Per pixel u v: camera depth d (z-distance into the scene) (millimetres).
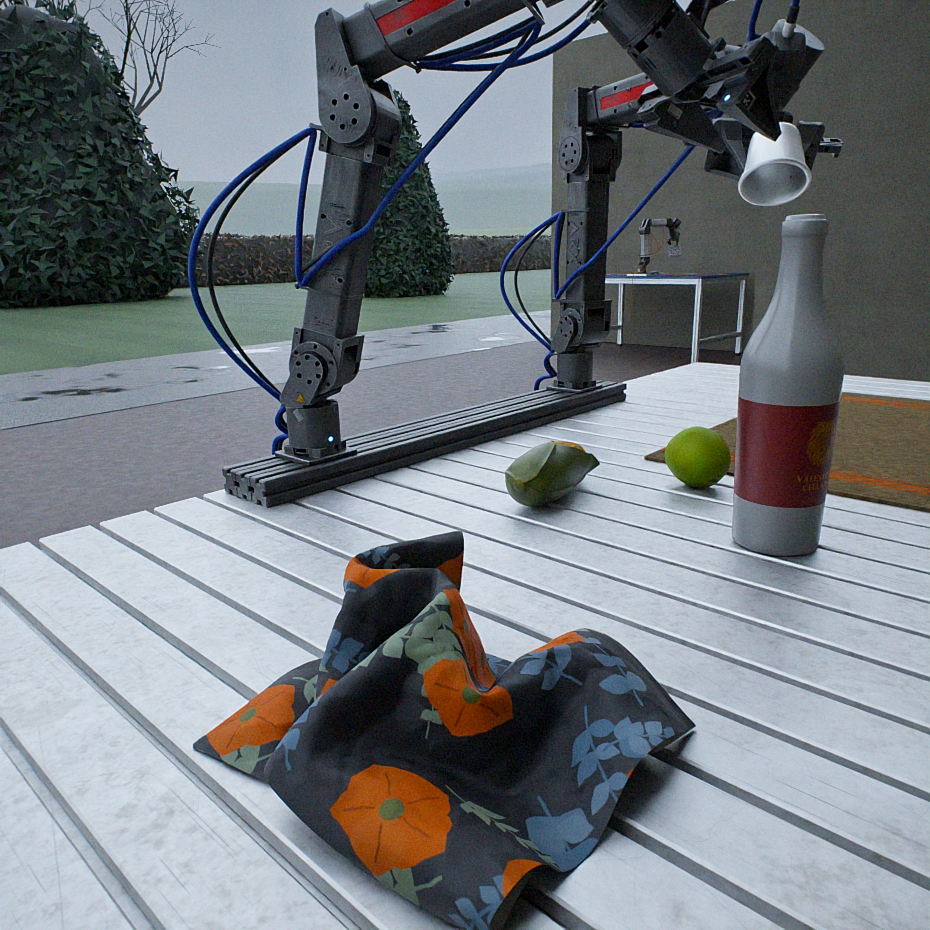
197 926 292
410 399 5152
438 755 361
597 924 289
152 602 570
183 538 700
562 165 1123
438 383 5766
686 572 602
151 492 3213
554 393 1217
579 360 1208
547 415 1134
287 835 337
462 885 281
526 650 489
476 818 316
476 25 697
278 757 339
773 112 671
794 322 582
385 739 357
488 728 357
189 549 673
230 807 371
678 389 1396
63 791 369
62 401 5344
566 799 349
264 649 498
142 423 4583
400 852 299
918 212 4765
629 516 731
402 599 422
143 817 350
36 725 421
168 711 432
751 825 337
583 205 1123
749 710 420
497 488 829
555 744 373
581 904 298
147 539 699
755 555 635
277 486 782
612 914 293
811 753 384
